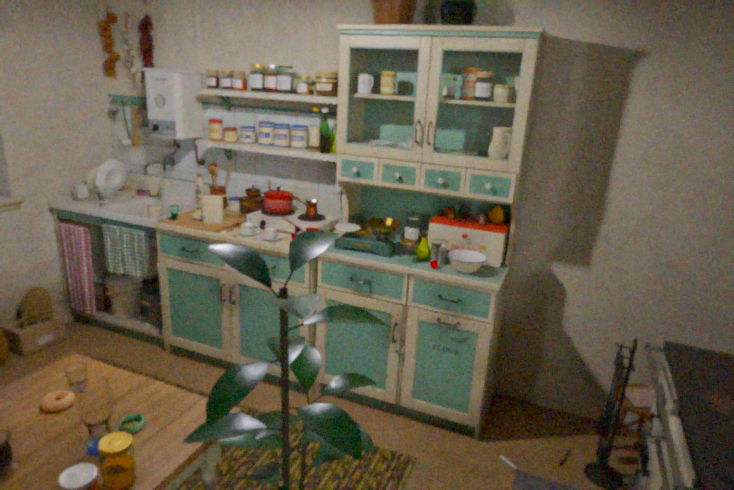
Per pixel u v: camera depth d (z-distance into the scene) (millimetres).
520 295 2769
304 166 3067
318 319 969
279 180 3161
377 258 2521
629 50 2278
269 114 3065
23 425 1381
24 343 3045
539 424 2717
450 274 2360
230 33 3031
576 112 2426
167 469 1256
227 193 3343
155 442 1345
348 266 2555
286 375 993
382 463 2368
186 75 3028
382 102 2770
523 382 2897
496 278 2342
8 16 2862
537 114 2495
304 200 3130
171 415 1455
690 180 2319
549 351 2789
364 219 3000
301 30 2853
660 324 2532
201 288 2921
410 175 2491
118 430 1382
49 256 3332
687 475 1375
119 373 1641
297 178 3108
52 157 3239
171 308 3059
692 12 2155
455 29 2218
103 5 3338
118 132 3570
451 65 2579
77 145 3385
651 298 2516
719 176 2272
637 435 2486
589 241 2558
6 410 1437
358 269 2537
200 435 1051
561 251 2624
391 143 2695
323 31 2805
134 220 2989
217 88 3168
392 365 2613
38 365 2996
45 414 1429
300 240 996
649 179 2382
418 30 2287
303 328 2703
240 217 3071
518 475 2344
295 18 2848
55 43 3135
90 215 3121
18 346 3055
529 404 2886
